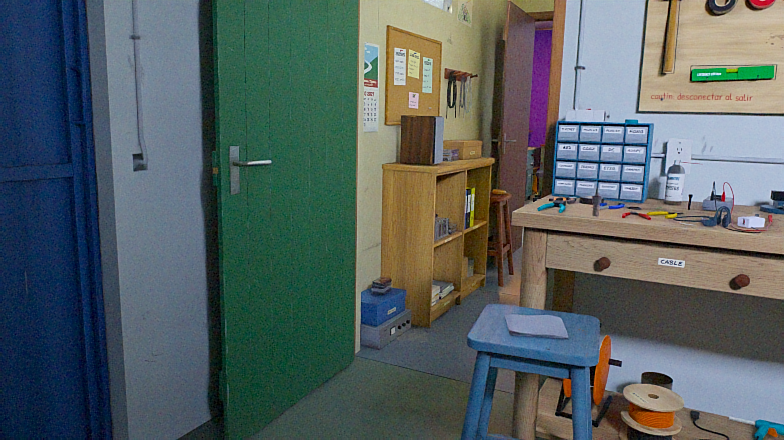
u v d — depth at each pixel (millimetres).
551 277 2265
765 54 1818
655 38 1955
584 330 1433
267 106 1995
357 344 2891
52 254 1738
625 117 2061
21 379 1690
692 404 2090
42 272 1722
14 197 1623
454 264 3645
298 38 2118
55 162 1718
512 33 4365
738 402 2018
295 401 2328
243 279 1966
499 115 5043
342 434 2144
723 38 1864
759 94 1840
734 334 1995
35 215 1688
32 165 1648
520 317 1502
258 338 2071
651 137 1931
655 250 1530
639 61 2015
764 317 1946
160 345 1977
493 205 4107
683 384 2095
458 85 4136
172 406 2051
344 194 2527
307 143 2234
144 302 1900
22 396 1698
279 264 2144
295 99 2137
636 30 2006
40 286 1722
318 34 2232
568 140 2010
